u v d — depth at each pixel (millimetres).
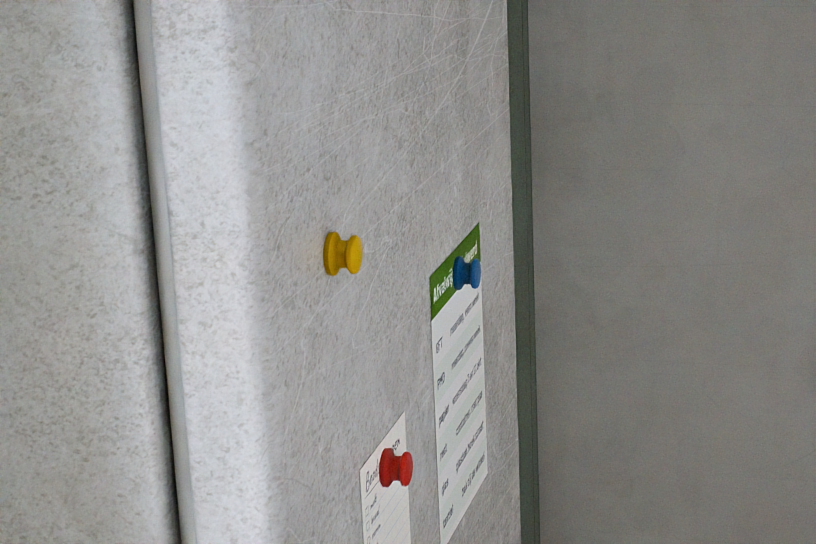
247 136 818
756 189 1791
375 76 1010
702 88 1776
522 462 1858
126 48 823
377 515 1046
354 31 967
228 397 858
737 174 1792
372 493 1034
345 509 983
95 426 885
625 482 1929
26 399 892
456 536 1253
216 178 825
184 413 882
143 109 838
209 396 861
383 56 1025
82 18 820
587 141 1826
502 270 1375
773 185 1785
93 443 888
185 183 830
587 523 1956
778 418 1857
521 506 1862
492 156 1324
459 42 1208
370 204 1010
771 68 1751
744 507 1898
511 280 1410
